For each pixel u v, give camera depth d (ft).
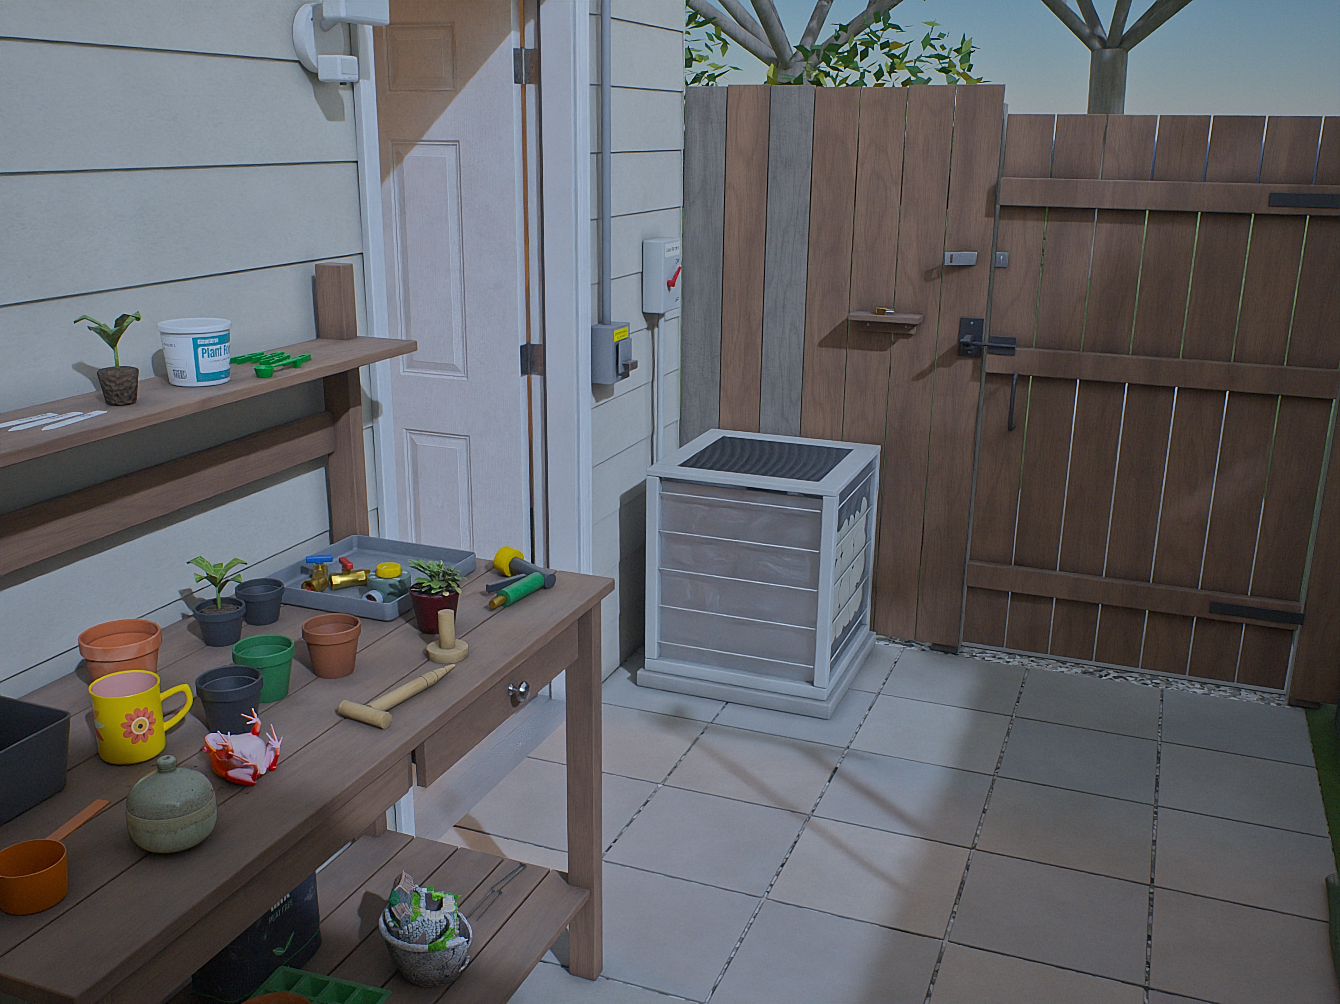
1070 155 12.075
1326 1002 8.382
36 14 5.804
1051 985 8.517
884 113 12.587
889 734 12.020
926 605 13.815
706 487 12.273
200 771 5.439
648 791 10.939
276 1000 6.882
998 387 12.911
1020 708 12.592
